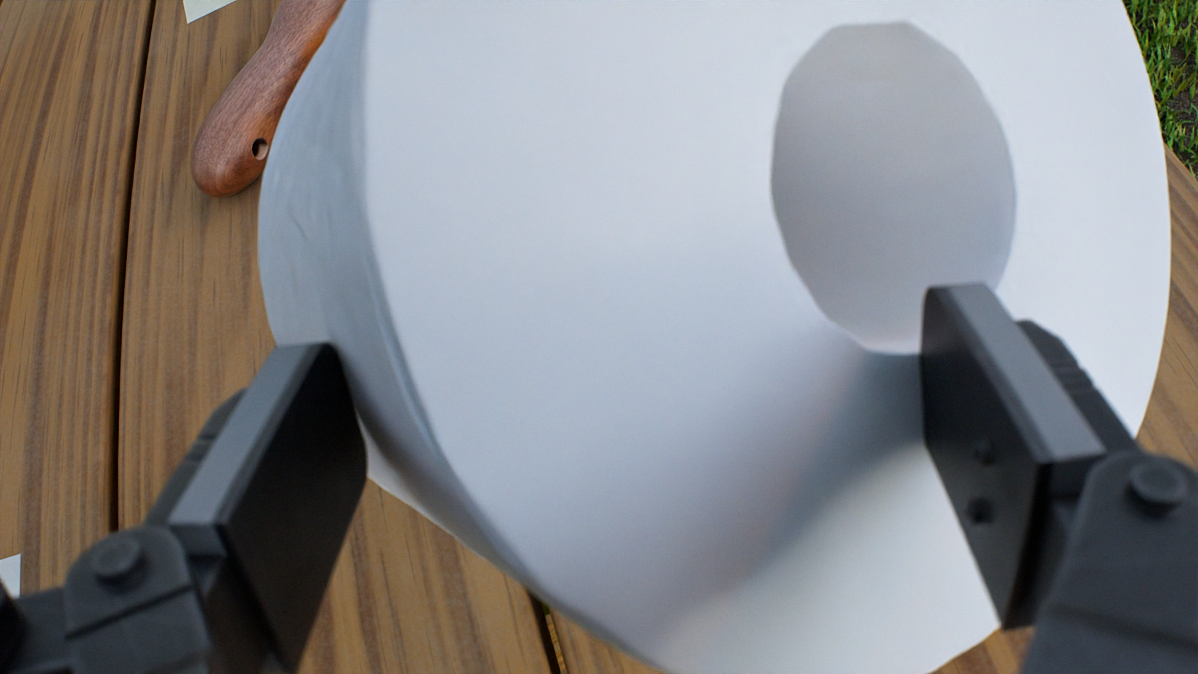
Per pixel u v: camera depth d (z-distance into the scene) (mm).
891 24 112
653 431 95
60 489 285
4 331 334
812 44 104
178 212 353
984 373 87
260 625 88
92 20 467
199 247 339
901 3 111
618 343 94
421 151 85
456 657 234
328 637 242
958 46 115
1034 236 121
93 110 411
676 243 97
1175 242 270
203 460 98
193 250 339
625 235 94
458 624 239
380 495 265
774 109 102
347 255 91
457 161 86
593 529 93
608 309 93
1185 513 63
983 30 117
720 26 99
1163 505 63
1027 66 121
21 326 333
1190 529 61
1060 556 73
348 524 113
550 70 90
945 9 114
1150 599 57
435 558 251
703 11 98
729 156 99
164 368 307
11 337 331
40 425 302
